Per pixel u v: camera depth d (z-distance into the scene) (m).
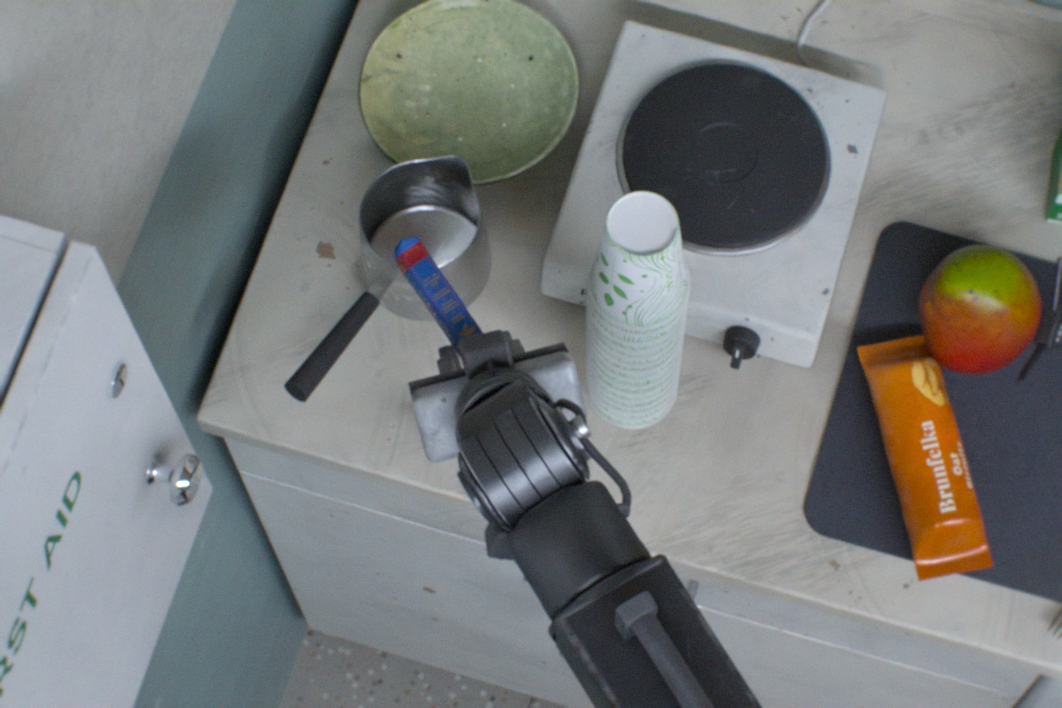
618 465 1.901
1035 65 2.040
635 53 1.983
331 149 2.017
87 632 1.347
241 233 1.979
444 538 2.103
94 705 1.405
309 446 1.912
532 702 2.737
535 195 1.997
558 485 1.341
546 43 2.015
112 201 1.611
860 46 2.049
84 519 1.281
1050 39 2.033
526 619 2.296
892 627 1.858
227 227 1.929
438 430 1.472
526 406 1.352
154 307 1.783
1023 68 2.039
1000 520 1.872
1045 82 2.033
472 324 1.603
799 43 2.042
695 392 1.925
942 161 2.004
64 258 1.170
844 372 1.925
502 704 2.737
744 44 2.051
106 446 1.286
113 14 1.500
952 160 2.004
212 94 1.776
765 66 1.977
